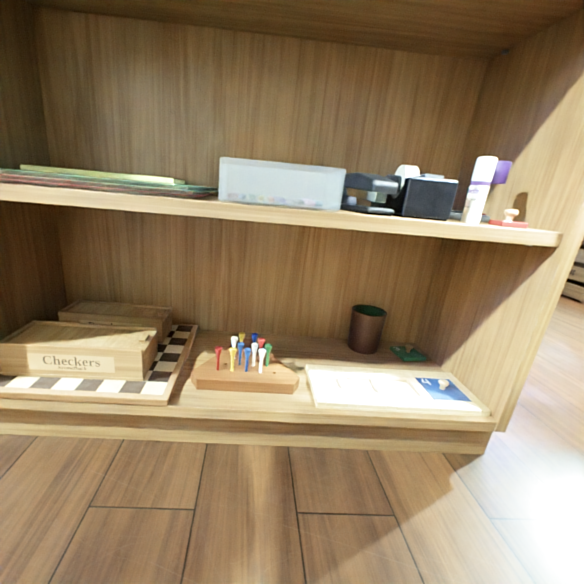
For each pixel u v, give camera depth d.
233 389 0.499
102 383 0.472
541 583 0.352
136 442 0.491
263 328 0.711
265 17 0.483
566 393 0.739
